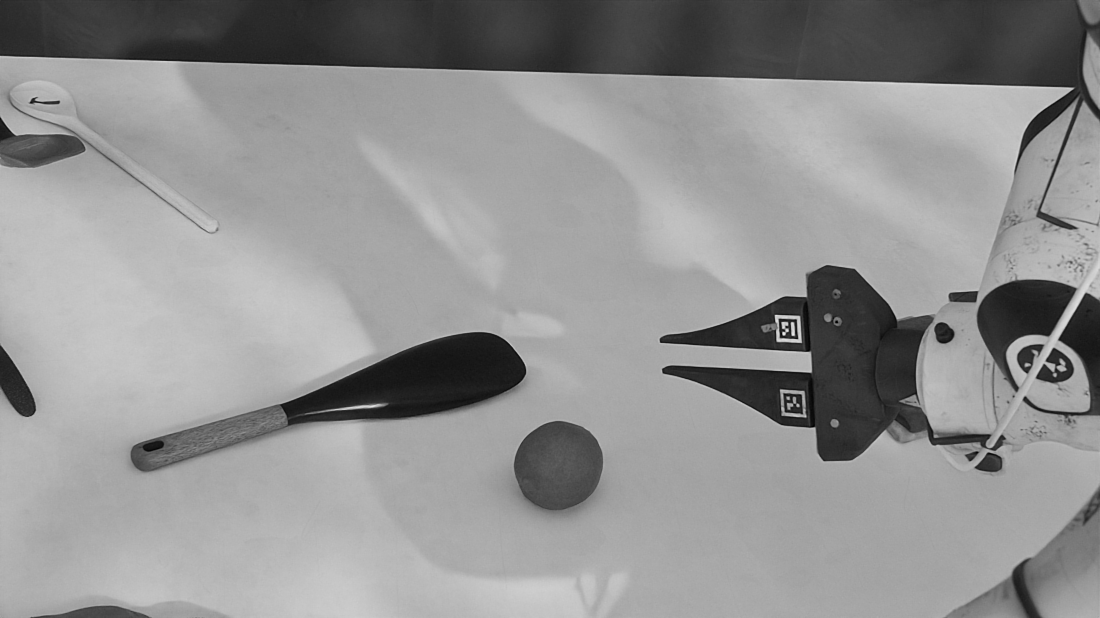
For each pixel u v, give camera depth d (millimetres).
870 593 1415
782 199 1828
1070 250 1110
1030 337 1115
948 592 1423
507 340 1618
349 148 1833
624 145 1881
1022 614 839
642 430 1540
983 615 852
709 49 2241
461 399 1532
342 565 1391
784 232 1784
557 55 2225
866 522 1477
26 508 1410
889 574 1433
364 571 1388
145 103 1866
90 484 1436
